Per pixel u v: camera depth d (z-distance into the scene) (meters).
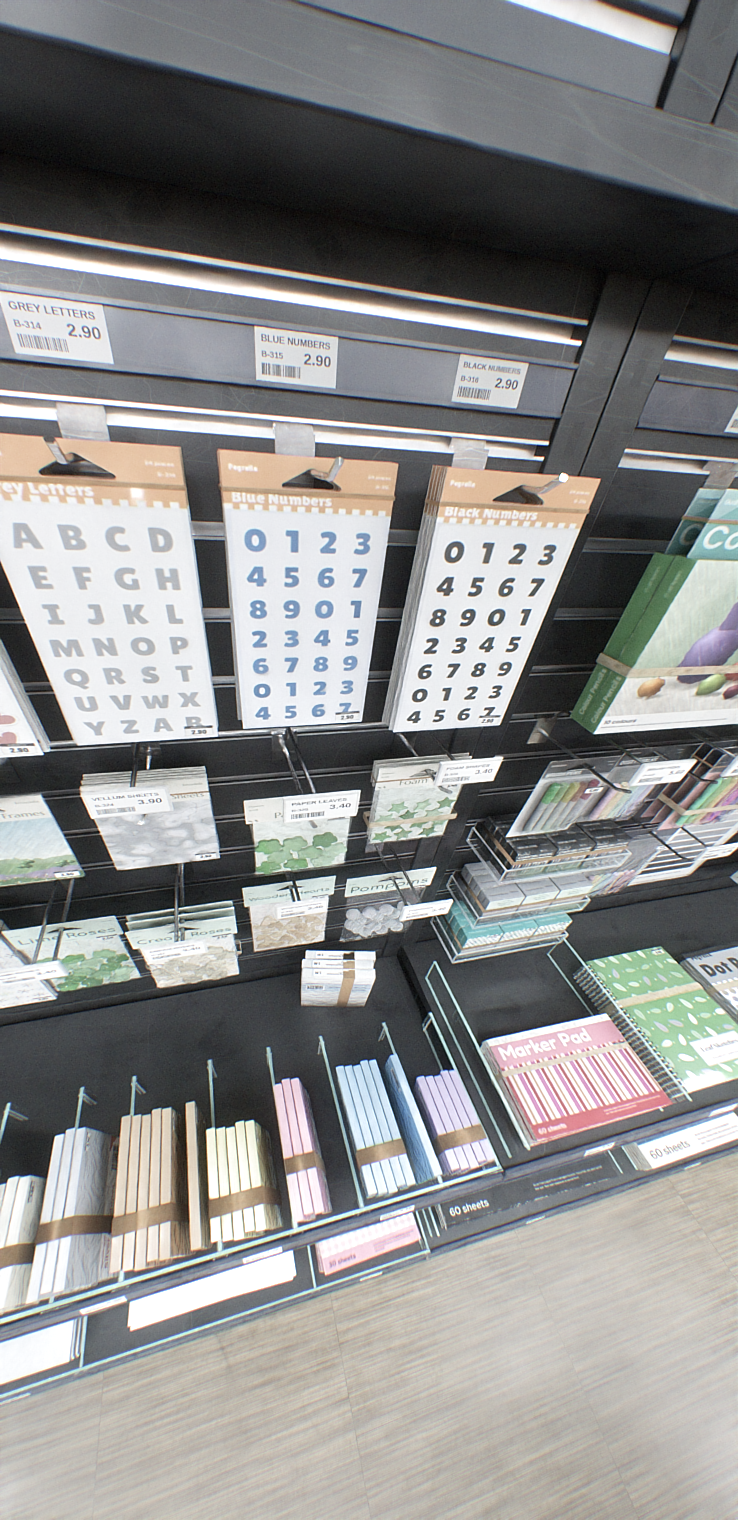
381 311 0.283
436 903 0.522
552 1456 0.955
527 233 0.251
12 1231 0.513
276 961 0.896
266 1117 0.735
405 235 0.264
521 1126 0.691
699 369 0.344
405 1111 0.660
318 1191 0.562
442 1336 1.078
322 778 0.563
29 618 0.300
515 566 0.338
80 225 0.236
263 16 0.157
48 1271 0.494
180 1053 0.804
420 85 0.174
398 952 0.987
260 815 0.438
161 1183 0.559
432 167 0.201
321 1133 0.722
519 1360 1.056
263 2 0.155
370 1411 0.987
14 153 0.218
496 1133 0.700
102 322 0.259
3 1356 0.869
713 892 1.143
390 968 0.964
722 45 0.238
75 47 0.154
